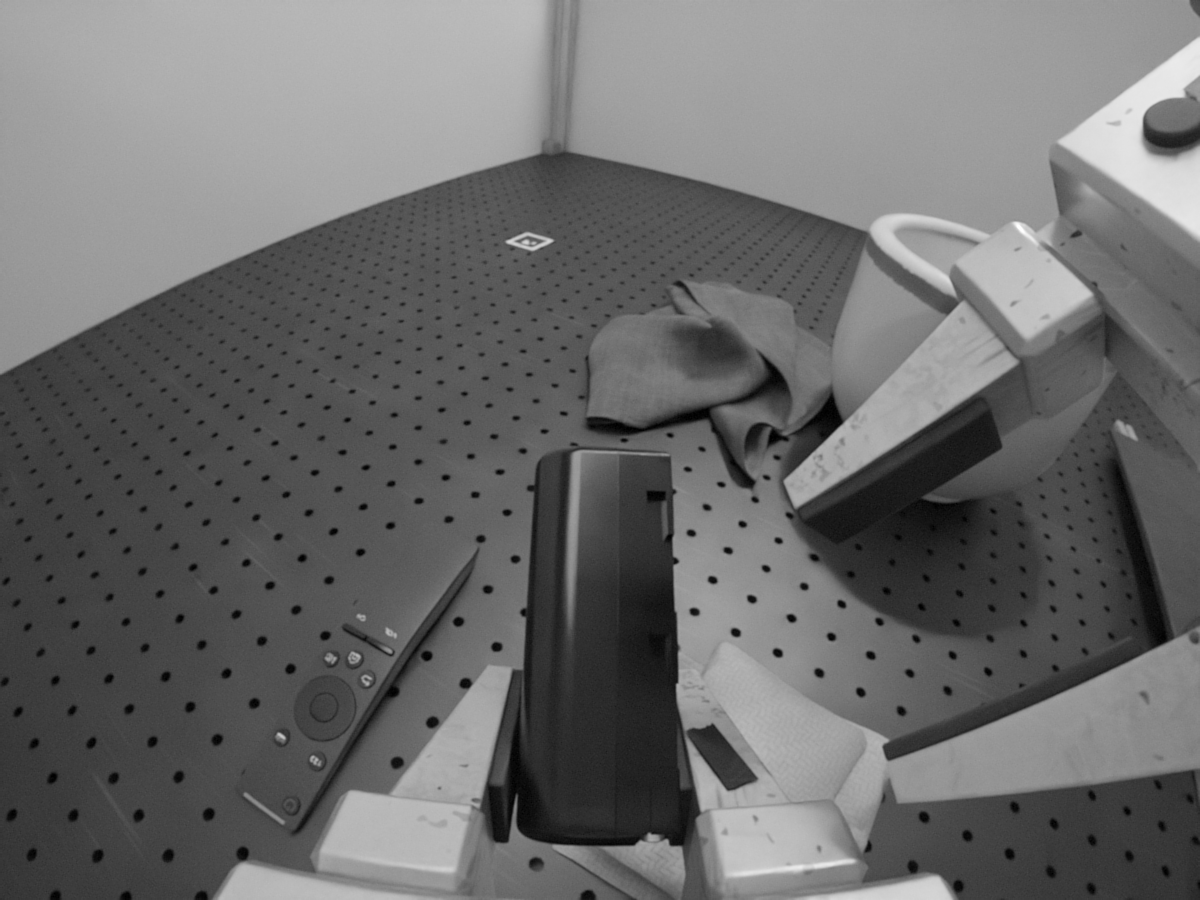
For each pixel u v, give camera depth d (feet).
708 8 2.549
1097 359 0.166
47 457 1.071
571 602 0.235
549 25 2.894
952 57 2.083
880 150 2.539
